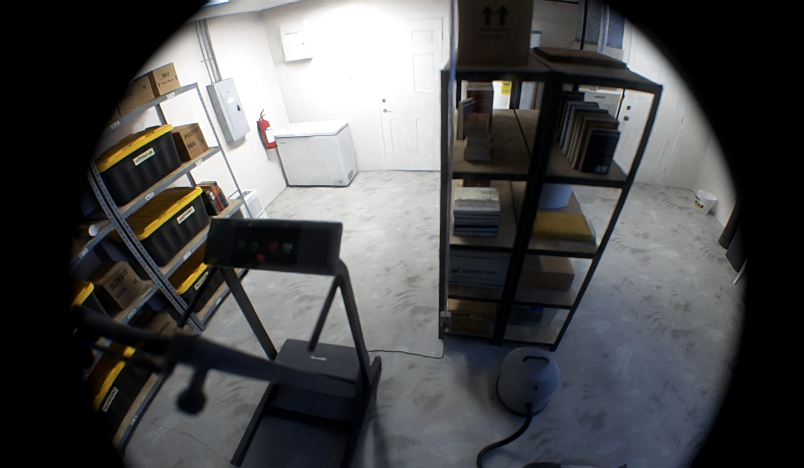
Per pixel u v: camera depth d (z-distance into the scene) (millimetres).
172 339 676
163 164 2109
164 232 2182
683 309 2378
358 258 3200
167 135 2077
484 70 1089
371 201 4096
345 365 1995
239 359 834
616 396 1909
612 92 2874
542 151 1256
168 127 2048
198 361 680
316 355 2068
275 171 4349
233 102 3190
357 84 3975
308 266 1336
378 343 2386
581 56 1254
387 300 2722
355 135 4504
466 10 1065
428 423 1905
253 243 1399
